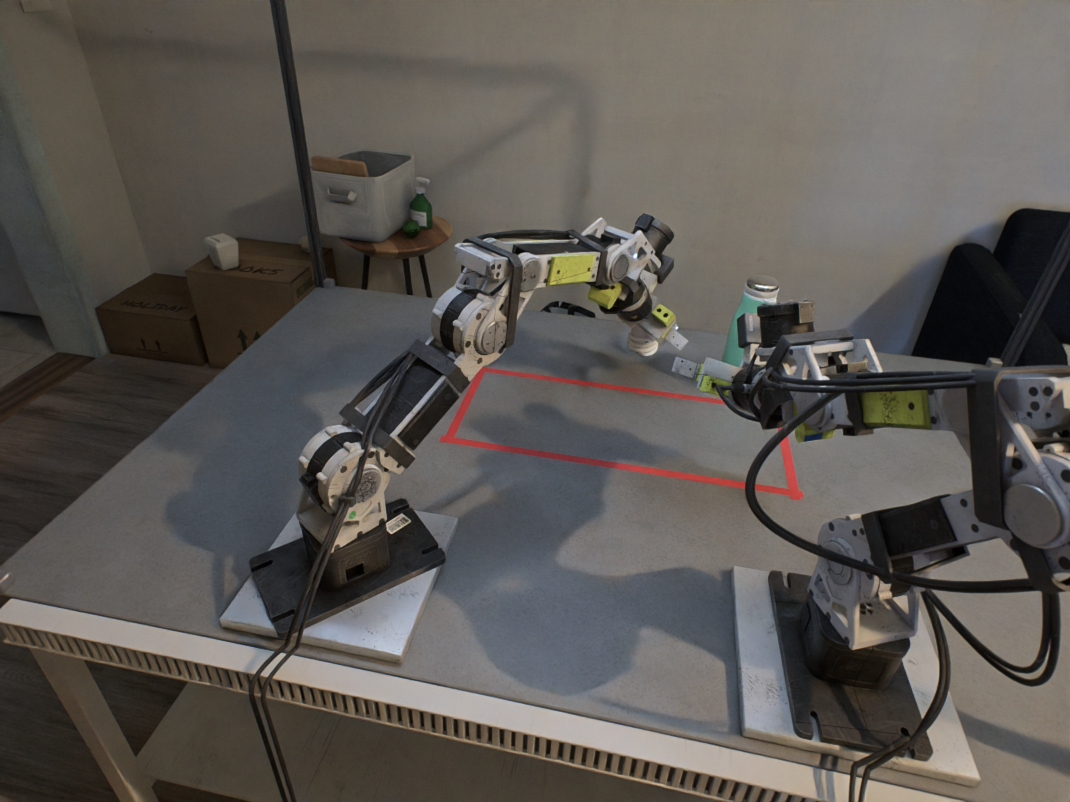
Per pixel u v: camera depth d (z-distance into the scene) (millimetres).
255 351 1285
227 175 2504
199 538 885
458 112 2216
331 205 2098
